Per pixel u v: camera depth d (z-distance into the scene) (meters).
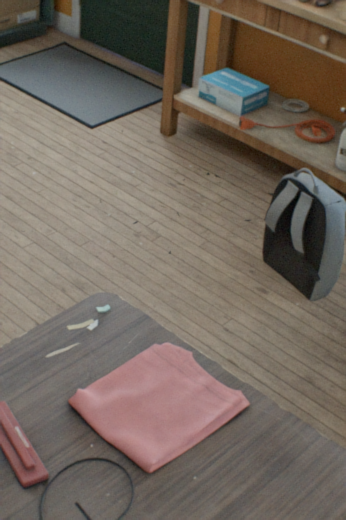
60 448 1.523
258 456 1.539
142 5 4.539
